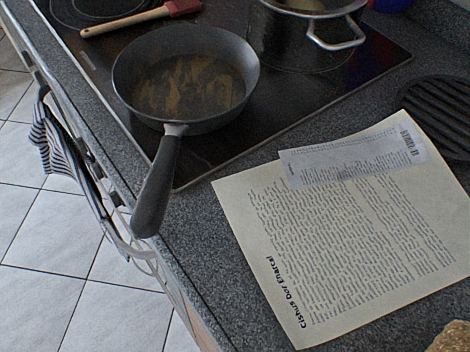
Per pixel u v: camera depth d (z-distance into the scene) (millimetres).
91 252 1350
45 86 870
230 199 470
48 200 1471
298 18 521
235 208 463
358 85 580
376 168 496
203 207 465
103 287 1279
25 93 1805
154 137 522
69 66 612
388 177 489
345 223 450
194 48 610
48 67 611
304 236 442
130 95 557
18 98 1785
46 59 622
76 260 1333
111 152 513
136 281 1290
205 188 480
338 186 480
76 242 1371
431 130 512
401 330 384
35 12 696
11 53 1972
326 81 585
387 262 423
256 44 603
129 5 701
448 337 333
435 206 464
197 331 807
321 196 472
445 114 552
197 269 420
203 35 597
